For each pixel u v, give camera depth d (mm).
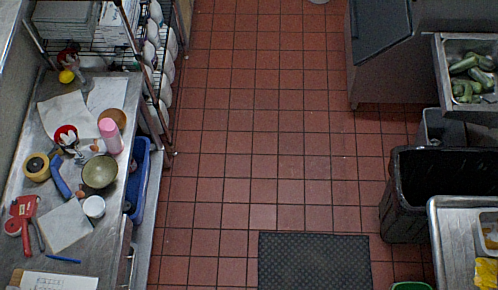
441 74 2253
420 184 2553
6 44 1488
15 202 1910
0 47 1484
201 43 3451
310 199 2907
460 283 1802
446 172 2515
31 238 1898
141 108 2399
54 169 1979
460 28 2424
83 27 2163
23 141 2064
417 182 2565
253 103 3218
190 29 3501
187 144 3091
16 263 1855
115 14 2124
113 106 2160
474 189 2507
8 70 1987
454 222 1906
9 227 1880
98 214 1879
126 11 2130
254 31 3490
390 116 3152
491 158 2388
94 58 2410
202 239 2811
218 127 3141
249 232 2824
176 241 2809
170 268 2739
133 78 2228
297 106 3200
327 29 3484
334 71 3319
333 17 3533
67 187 1950
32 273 1833
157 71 2837
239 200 2914
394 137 3083
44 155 2000
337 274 2698
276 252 2760
